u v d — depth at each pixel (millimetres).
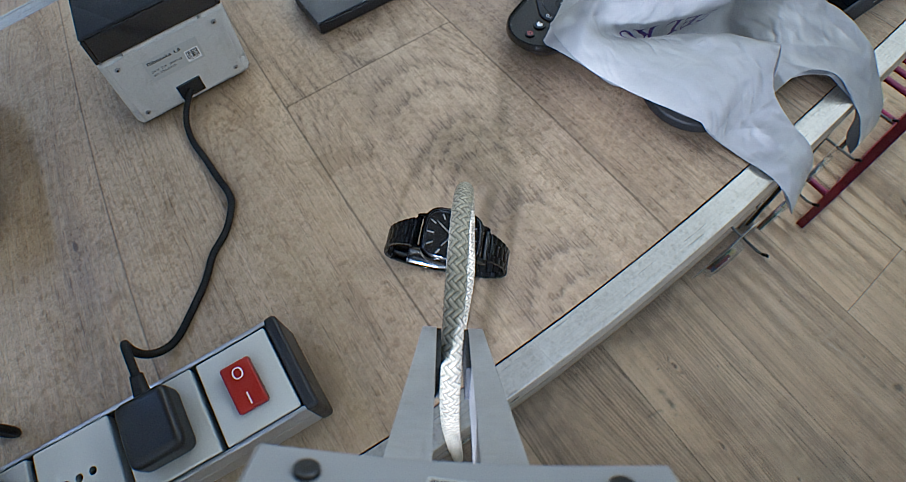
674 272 373
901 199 1136
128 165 475
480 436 146
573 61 486
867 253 1074
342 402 331
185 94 496
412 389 172
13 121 531
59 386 353
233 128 486
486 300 363
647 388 990
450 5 552
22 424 338
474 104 469
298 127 478
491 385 174
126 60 440
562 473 105
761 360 982
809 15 441
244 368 304
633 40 418
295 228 416
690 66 387
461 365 212
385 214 414
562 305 353
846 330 984
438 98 478
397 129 463
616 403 983
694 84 381
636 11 429
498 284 368
